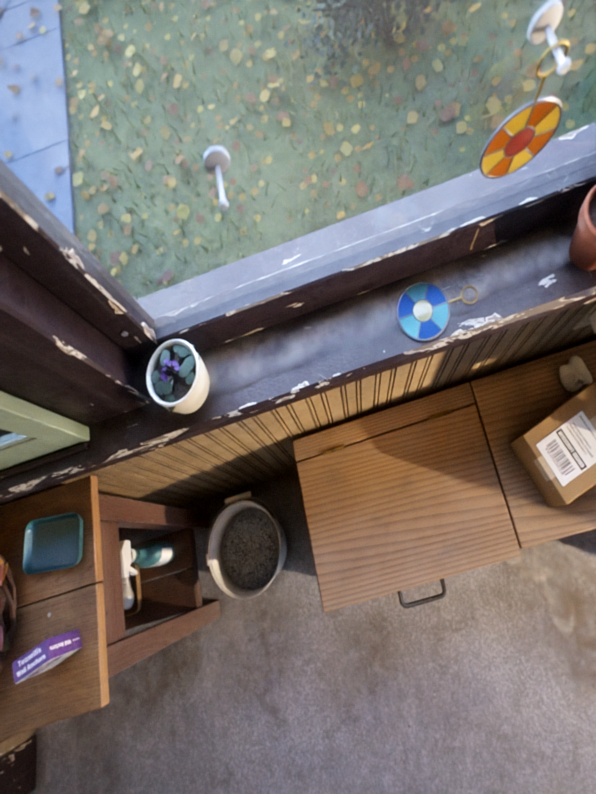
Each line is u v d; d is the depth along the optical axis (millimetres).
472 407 1050
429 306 657
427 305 658
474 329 638
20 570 848
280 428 1033
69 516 849
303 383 664
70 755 1477
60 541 846
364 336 664
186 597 1333
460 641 1349
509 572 1370
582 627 1303
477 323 638
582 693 1267
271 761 1365
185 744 1420
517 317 634
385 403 1089
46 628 811
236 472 1331
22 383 544
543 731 1262
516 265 647
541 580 1349
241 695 1424
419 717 1321
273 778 1353
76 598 814
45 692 784
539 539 958
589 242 570
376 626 1401
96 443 703
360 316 673
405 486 1035
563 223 650
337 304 685
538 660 1303
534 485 985
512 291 640
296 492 1549
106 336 598
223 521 1365
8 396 550
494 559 964
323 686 1387
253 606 1483
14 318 432
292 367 673
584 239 581
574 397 930
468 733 1291
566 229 647
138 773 1426
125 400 667
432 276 668
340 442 1088
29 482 710
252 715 1405
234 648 1462
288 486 1559
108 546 935
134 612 1329
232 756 1387
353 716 1353
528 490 985
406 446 1056
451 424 1050
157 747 1433
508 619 1340
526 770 1248
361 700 1359
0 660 783
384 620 1401
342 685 1379
